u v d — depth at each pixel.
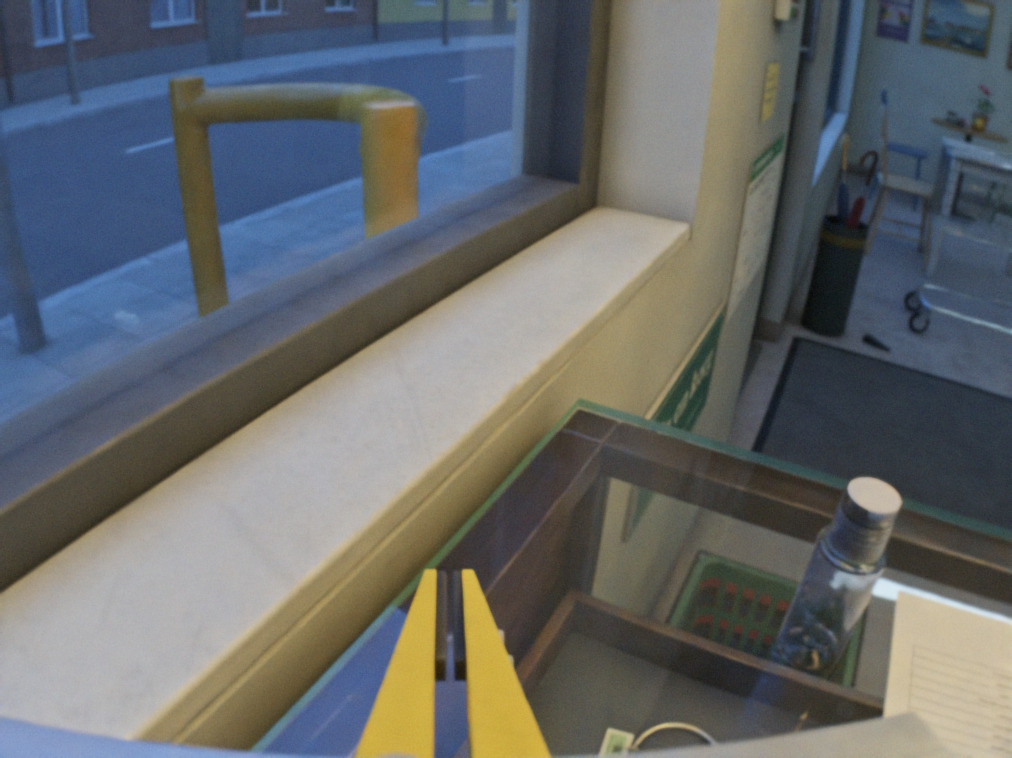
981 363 2.683
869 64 5.458
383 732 0.084
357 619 0.363
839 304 2.752
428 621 0.116
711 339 1.109
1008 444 2.128
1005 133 5.059
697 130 0.768
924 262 3.681
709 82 0.737
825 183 3.751
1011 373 2.614
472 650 0.107
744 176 1.075
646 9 0.733
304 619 0.322
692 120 0.766
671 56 0.745
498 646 0.108
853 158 5.899
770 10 0.982
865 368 2.583
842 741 0.051
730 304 1.236
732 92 0.848
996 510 1.817
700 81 0.741
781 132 1.392
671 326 0.848
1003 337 2.939
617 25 0.758
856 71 5.546
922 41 5.109
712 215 0.909
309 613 0.325
